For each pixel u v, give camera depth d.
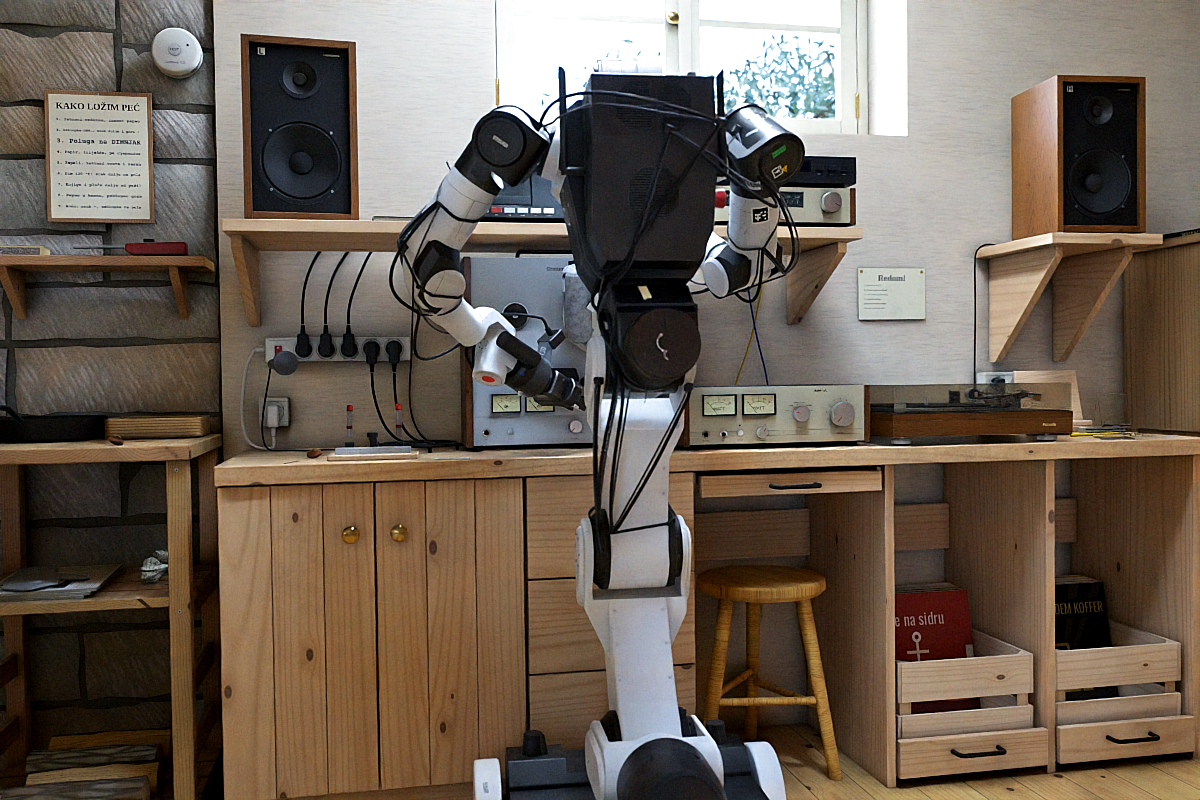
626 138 1.686
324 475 2.125
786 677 2.862
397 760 2.179
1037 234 2.710
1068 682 2.528
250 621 2.116
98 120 2.492
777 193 1.950
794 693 2.563
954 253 2.931
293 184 2.270
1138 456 2.485
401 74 2.631
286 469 2.110
